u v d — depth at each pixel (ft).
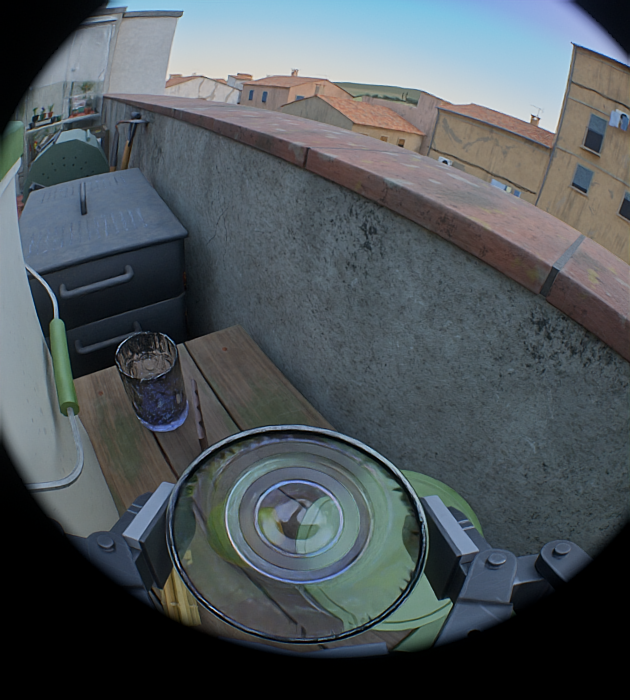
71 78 10.804
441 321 1.006
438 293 0.992
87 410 1.092
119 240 1.669
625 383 0.582
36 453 0.360
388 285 1.132
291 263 1.509
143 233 1.788
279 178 1.426
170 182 2.653
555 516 0.756
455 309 0.959
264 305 1.787
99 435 1.022
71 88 10.257
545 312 0.744
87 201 2.051
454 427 1.047
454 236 0.874
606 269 0.840
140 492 0.897
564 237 0.996
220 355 1.609
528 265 0.735
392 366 1.206
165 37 14.499
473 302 0.907
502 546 0.948
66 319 1.521
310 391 1.666
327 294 1.381
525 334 0.801
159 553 0.189
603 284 0.700
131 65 14.205
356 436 1.481
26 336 0.489
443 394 1.058
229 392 1.433
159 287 1.961
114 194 2.231
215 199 1.964
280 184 1.432
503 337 0.855
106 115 7.599
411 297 1.072
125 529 0.187
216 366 1.543
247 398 1.431
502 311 0.842
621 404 0.592
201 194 2.126
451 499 0.758
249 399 1.429
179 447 1.126
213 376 1.486
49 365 0.679
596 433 0.655
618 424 0.599
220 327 2.375
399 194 0.970
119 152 5.249
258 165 1.522
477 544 0.219
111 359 1.904
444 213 0.878
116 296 1.747
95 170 4.338
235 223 1.822
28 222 1.619
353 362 1.361
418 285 1.041
